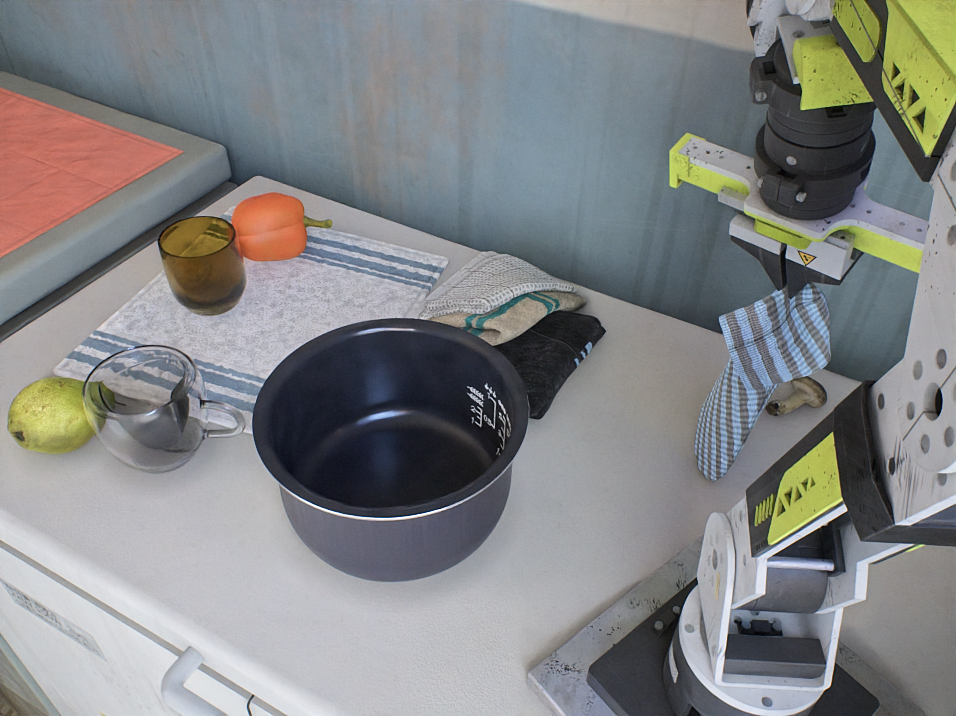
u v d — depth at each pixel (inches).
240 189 42.08
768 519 16.04
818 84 16.18
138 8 44.09
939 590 25.88
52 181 39.89
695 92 31.92
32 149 42.08
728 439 26.72
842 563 17.55
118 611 26.14
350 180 44.02
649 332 34.70
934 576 26.25
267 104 43.66
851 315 34.36
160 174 40.75
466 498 22.35
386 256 37.89
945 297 9.95
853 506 12.28
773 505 15.77
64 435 27.72
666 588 24.88
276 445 25.46
